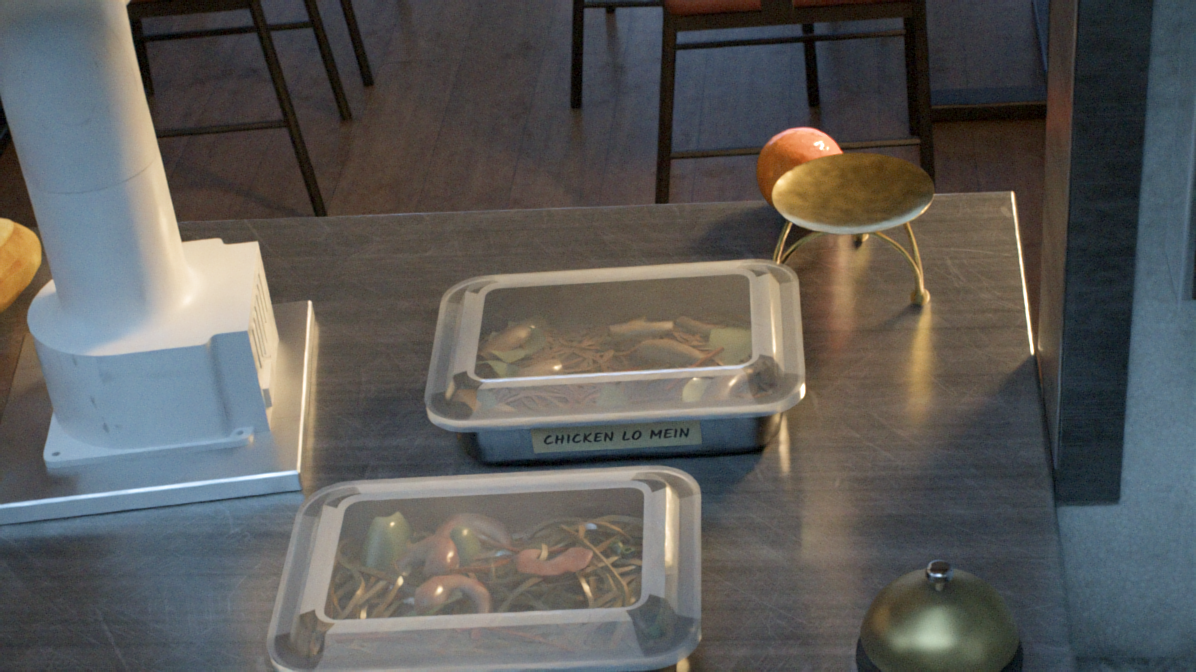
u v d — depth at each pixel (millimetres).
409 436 1337
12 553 1282
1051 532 1200
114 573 1256
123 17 1233
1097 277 1164
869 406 1313
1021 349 1345
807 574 1193
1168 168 1125
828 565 1197
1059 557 1183
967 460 1261
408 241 1528
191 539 1275
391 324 1443
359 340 1431
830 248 1464
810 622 1161
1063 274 1166
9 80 1202
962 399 1309
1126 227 1144
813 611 1167
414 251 1516
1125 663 1306
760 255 1466
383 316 1452
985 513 1220
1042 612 1148
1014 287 1403
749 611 1173
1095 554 1284
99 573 1258
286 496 1300
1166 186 1132
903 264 1438
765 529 1228
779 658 1140
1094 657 1313
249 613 1214
